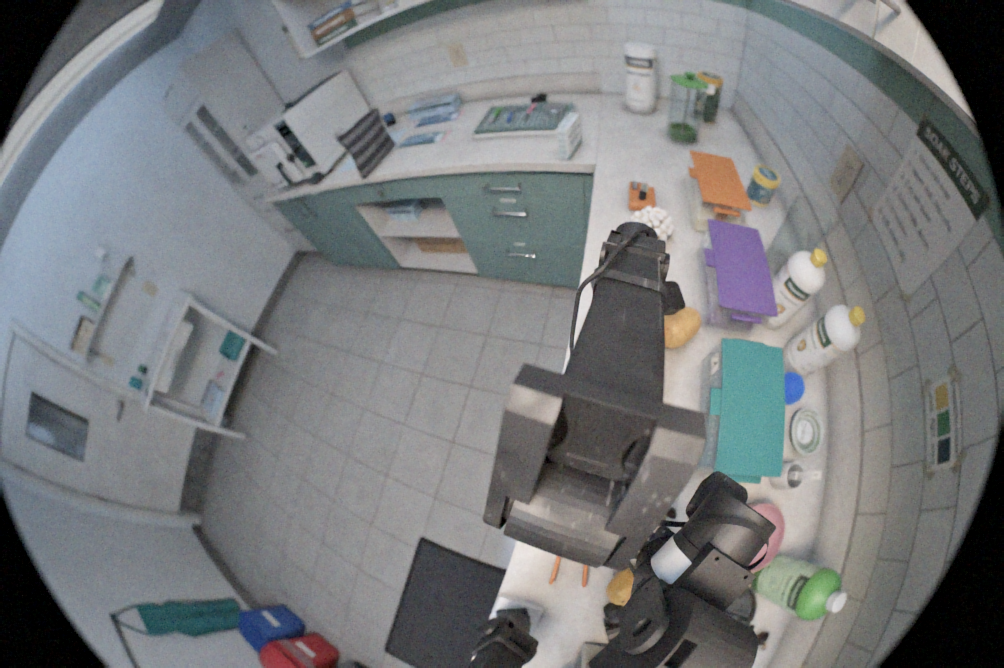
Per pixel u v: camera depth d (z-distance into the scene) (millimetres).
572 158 852
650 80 780
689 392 473
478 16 858
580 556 122
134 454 1003
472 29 922
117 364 959
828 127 310
